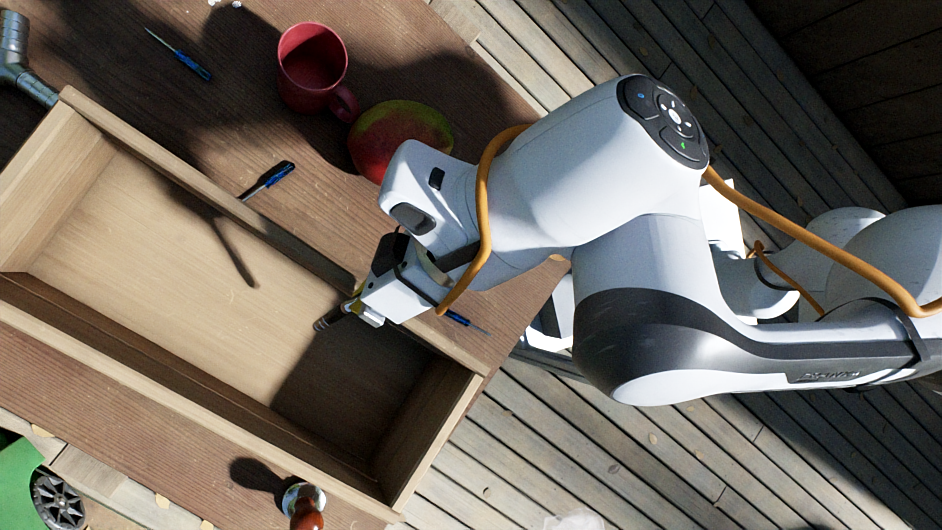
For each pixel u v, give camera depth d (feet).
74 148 1.640
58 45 1.980
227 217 2.088
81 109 1.503
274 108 2.215
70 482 4.312
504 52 5.210
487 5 5.131
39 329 1.503
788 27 5.999
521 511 5.554
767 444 6.510
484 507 5.424
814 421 6.718
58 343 1.519
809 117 6.440
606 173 0.947
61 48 1.983
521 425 5.492
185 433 2.185
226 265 2.097
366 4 2.301
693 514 6.230
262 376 2.161
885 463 7.129
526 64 5.286
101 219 1.960
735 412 6.334
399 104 2.087
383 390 2.313
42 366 2.022
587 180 0.967
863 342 1.063
